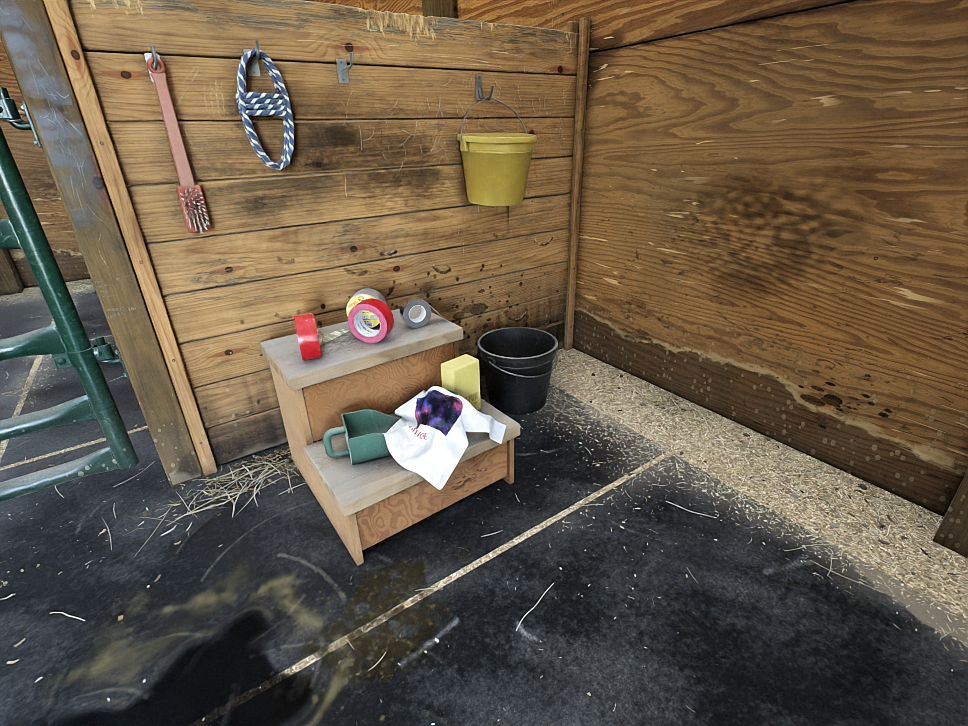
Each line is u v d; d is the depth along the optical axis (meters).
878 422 1.319
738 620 1.010
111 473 1.524
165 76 1.115
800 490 1.364
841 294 1.313
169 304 1.310
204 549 1.228
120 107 1.122
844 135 1.218
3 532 1.302
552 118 1.820
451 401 1.225
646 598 1.063
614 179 1.842
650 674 0.915
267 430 1.588
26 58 0.996
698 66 1.473
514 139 1.488
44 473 1.282
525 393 1.723
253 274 1.405
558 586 1.098
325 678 0.925
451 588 1.101
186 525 1.307
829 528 1.234
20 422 1.211
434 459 1.193
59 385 2.099
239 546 1.233
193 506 1.374
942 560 1.131
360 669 0.939
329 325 1.590
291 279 1.471
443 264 1.760
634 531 1.242
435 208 1.668
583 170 1.958
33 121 1.032
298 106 1.328
